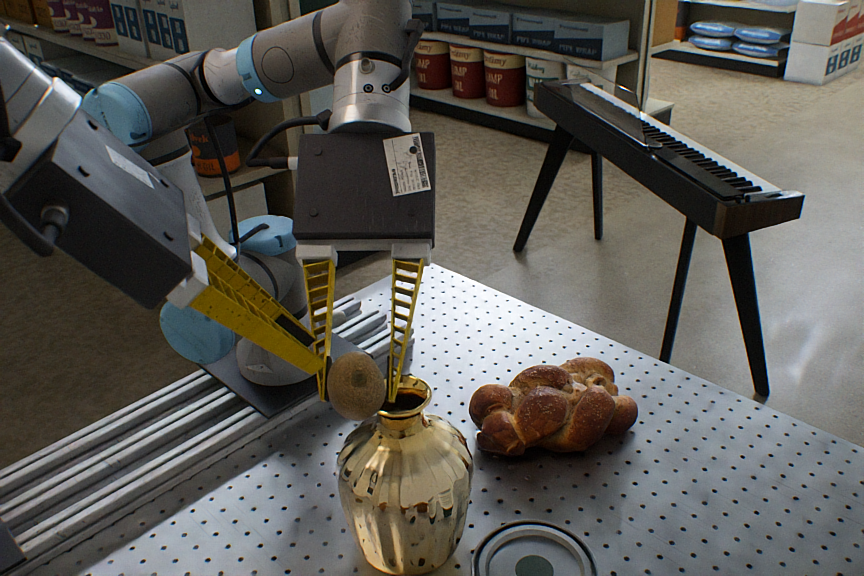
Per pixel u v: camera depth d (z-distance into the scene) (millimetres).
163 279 369
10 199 326
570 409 905
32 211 331
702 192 1948
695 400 981
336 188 557
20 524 806
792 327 2668
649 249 3248
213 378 1014
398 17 598
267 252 904
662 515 808
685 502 824
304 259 549
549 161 2971
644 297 2890
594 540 782
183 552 784
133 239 354
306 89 653
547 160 2974
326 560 770
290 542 793
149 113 725
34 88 340
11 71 333
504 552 627
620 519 806
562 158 2934
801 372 2430
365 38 581
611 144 2412
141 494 843
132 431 945
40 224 313
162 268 366
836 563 741
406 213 547
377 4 592
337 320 1033
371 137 569
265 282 881
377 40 581
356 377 489
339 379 492
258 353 978
